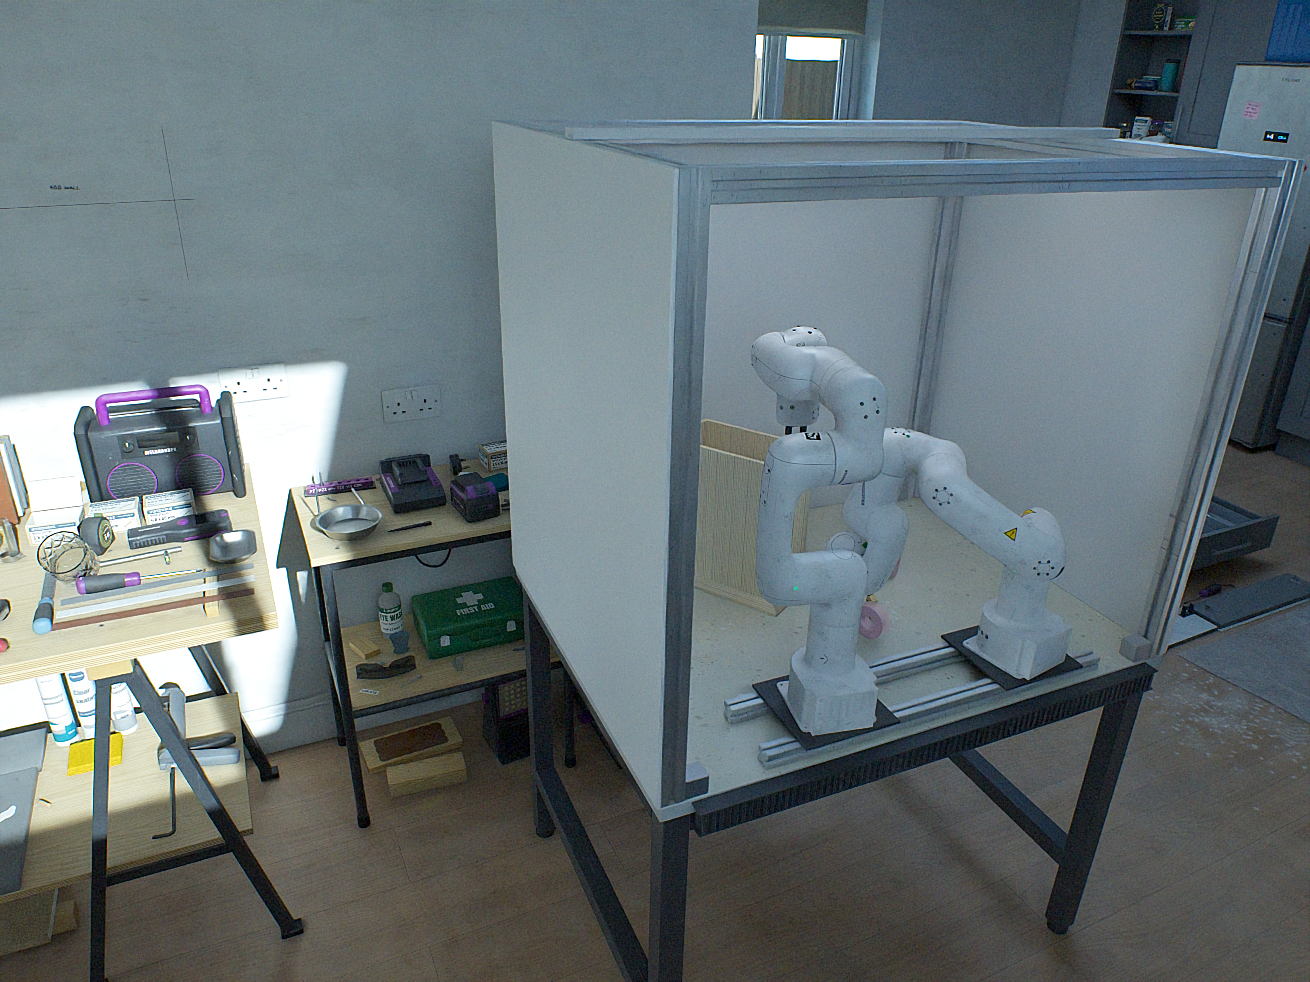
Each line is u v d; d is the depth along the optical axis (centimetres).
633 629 135.0
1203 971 199.2
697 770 140.2
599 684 155.2
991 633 166.0
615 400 127.7
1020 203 193.2
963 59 573.3
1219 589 345.8
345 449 234.2
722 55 237.0
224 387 215.2
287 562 239.0
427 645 235.2
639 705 137.6
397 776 243.1
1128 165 125.7
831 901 215.3
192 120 192.7
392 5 200.6
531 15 213.6
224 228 203.2
